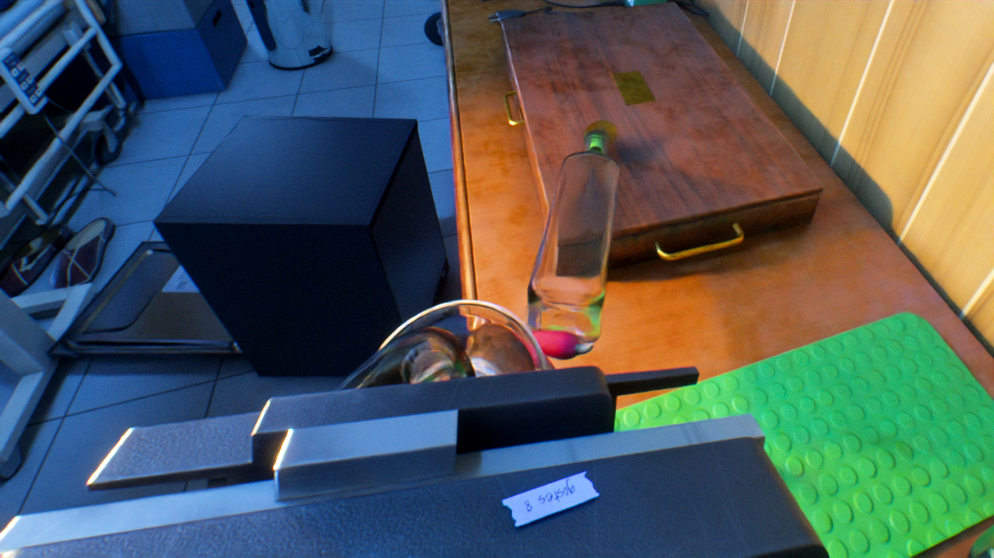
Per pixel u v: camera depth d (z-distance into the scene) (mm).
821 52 798
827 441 491
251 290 1140
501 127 823
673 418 500
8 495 1146
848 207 727
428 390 87
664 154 695
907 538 436
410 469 76
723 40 1098
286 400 82
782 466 473
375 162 1163
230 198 1064
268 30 2300
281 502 72
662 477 80
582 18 972
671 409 506
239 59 2464
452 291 1579
